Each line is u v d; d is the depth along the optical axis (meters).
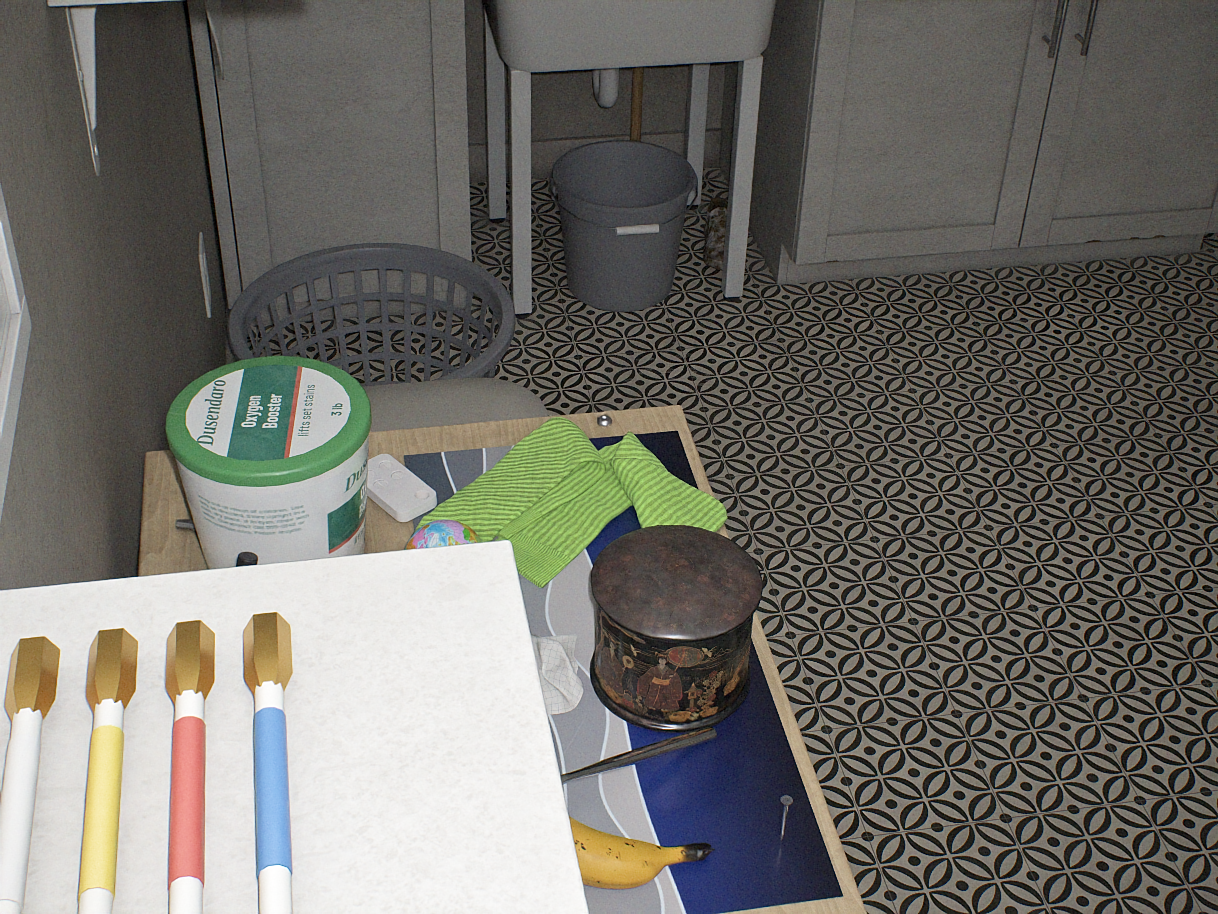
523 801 0.496
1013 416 3.034
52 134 1.211
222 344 2.909
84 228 1.332
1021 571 2.699
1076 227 3.299
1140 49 3.089
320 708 0.523
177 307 2.097
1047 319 3.293
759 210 3.451
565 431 1.412
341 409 1.226
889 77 3.030
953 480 2.882
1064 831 2.279
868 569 2.693
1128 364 3.175
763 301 3.319
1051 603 2.640
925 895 2.188
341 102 2.867
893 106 3.068
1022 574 2.693
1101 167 3.233
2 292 0.889
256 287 2.756
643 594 1.131
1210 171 3.285
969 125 3.122
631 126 3.556
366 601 0.562
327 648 0.544
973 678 2.505
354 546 1.270
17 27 1.104
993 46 3.030
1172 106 3.177
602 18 2.871
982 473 2.899
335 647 0.545
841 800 2.312
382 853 0.479
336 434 1.202
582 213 3.142
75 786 0.496
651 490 1.348
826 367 3.142
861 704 2.457
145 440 1.617
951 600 2.640
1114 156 3.223
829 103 3.031
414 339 3.182
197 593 0.564
